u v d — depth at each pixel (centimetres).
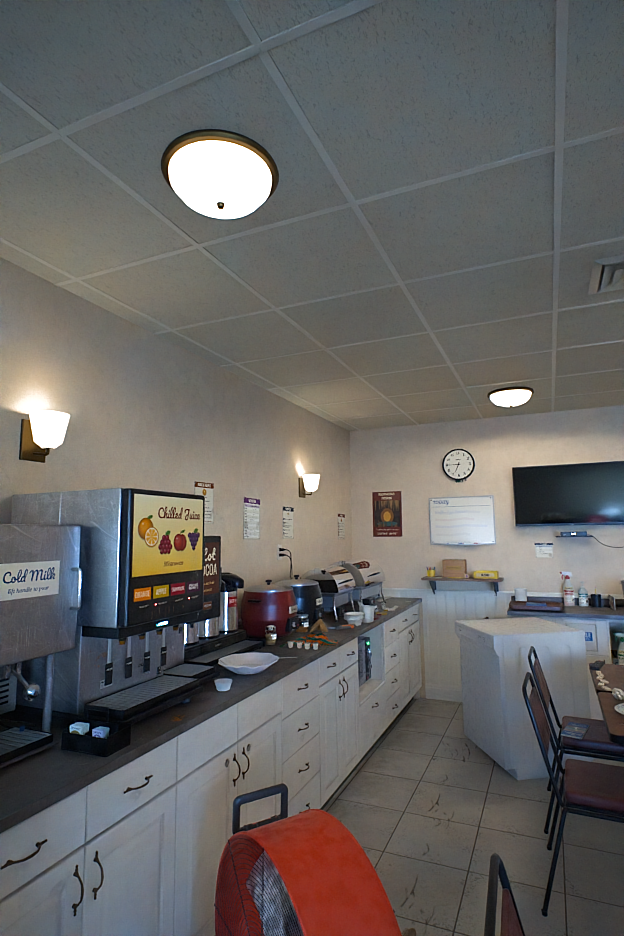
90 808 143.7
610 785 224.0
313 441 466.9
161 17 110.0
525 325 277.2
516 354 322.1
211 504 318.9
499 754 335.3
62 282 222.7
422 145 147.4
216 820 194.7
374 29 113.2
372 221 182.9
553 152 150.8
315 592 356.5
